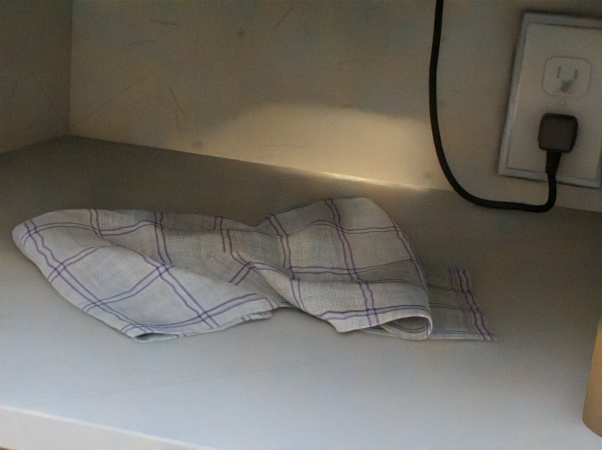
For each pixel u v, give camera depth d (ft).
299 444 1.214
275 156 2.896
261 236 1.858
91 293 1.612
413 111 2.770
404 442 1.248
